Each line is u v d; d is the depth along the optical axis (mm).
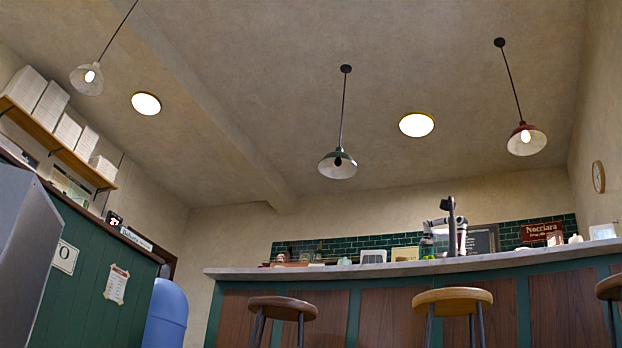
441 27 3109
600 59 2576
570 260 1867
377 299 2223
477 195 4735
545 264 1923
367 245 4987
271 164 5150
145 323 2456
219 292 2672
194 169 5486
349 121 4295
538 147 2610
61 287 1903
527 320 1817
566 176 4329
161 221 5913
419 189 5110
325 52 3523
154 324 2583
